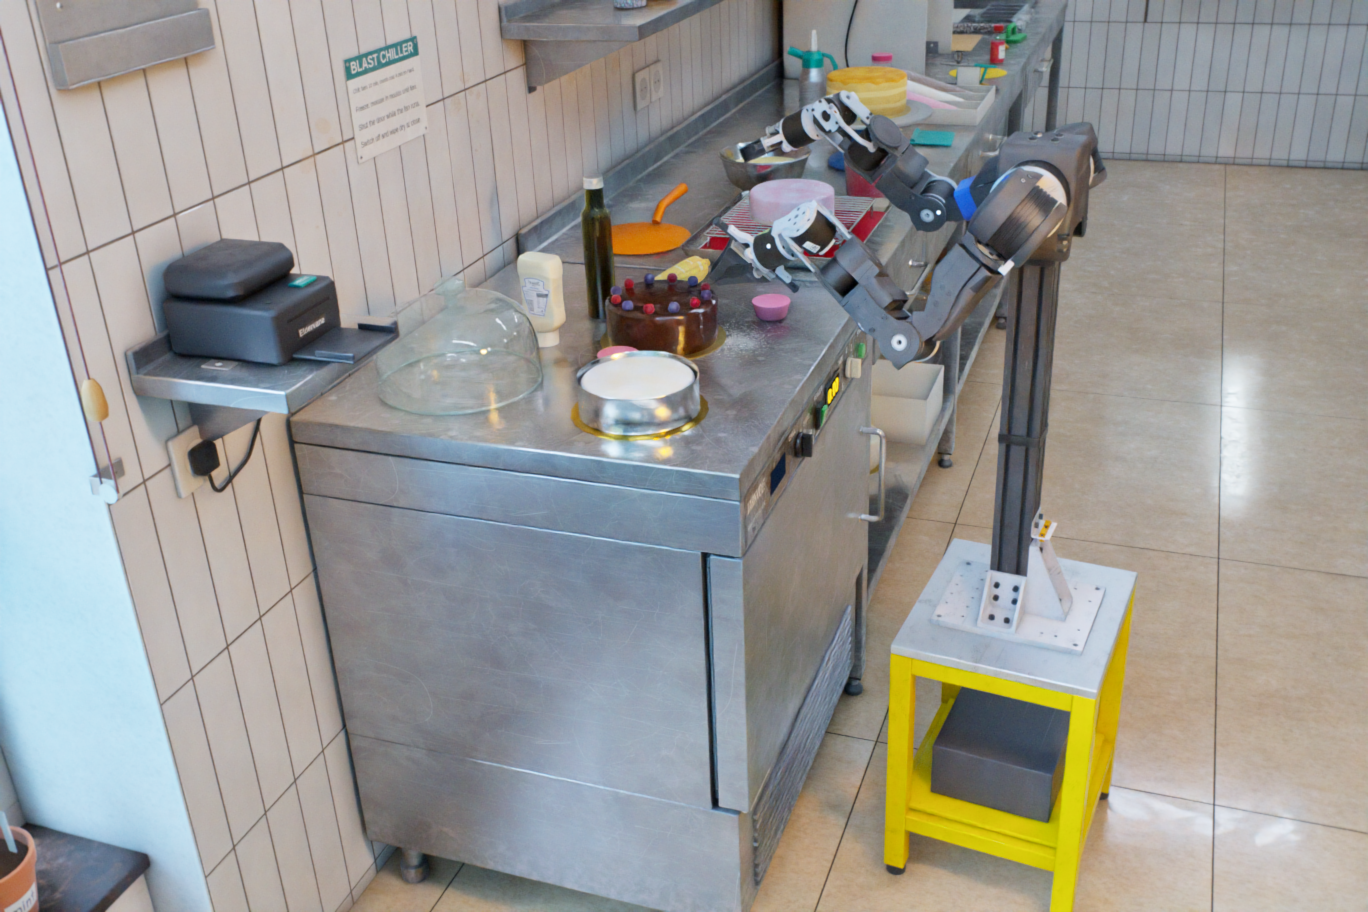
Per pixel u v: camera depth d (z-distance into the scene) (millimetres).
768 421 1888
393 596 2052
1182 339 4443
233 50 1781
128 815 1923
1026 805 2220
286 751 2083
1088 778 2097
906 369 3507
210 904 1951
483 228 2481
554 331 2172
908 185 2126
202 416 1776
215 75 1754
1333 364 4209
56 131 1518
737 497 1761
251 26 1809
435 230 2323
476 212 2450
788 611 2083
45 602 1780
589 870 2164
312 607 2104
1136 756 2588
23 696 1886
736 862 2045
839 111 2117
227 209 1806
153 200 1674
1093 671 2048
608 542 1866
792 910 2273
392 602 2058
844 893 2302
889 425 3339
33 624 1809
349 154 2056
